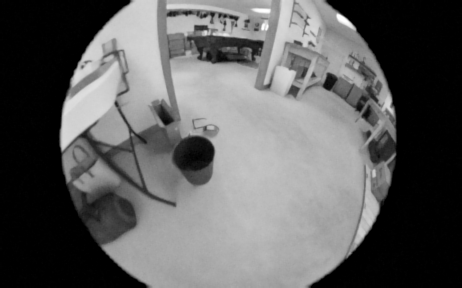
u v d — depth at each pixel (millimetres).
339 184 759
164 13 397
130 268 228
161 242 441
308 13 1059
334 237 444
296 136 1134
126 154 792
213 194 693
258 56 4927
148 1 253
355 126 1591
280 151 978
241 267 396
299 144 1058
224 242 500
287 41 1317
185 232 514
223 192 708
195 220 571
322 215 590
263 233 542
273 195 712
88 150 522
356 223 456
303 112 1510
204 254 440
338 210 594
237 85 1852
